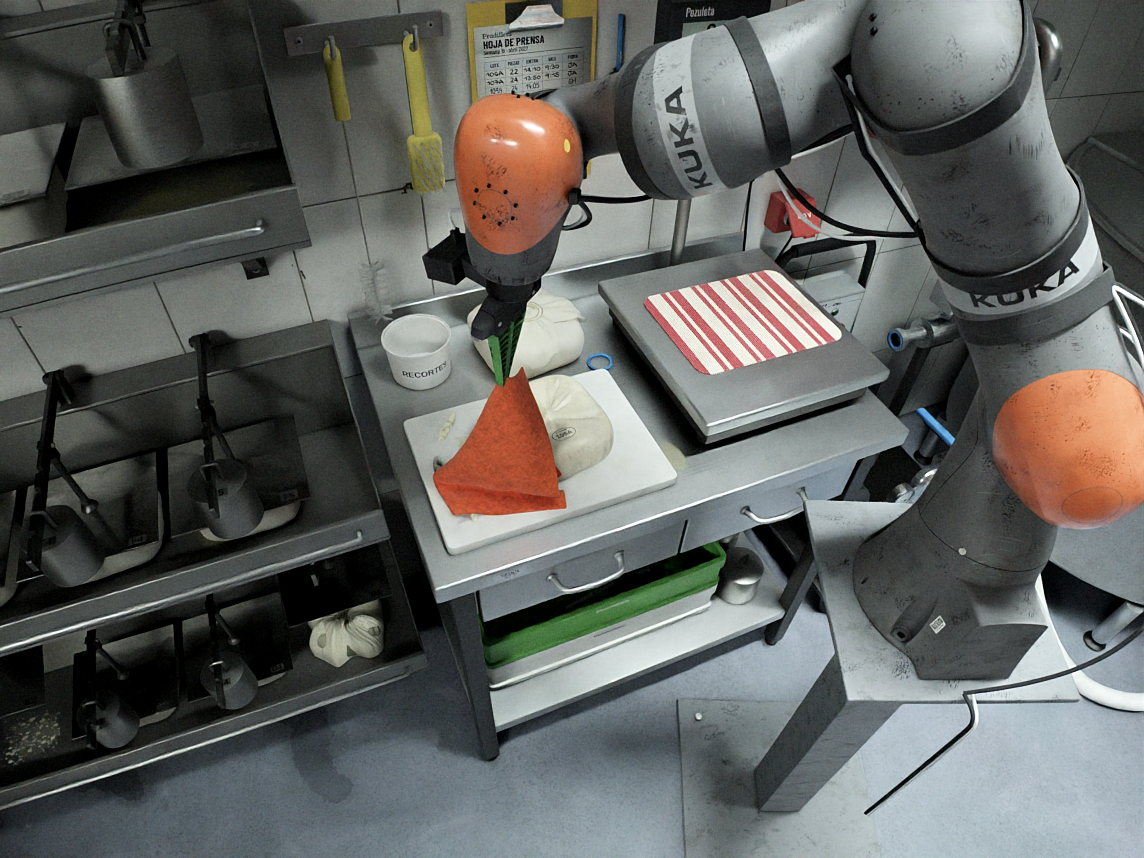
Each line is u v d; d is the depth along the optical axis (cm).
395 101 113.6
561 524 113.6
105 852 151.1
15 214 74.9
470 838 158.8
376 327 139.8
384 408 130.4
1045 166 48.7
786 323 136.7
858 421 131.9
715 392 122.8
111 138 67.7
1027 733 177.9
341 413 144.1
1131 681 187.9
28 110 85.8
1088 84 175.5
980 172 48.0
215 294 123.9
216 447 127.9
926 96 45.4
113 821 156.0
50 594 116.3
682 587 165.5
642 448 122.7
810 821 162.0
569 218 143.3
